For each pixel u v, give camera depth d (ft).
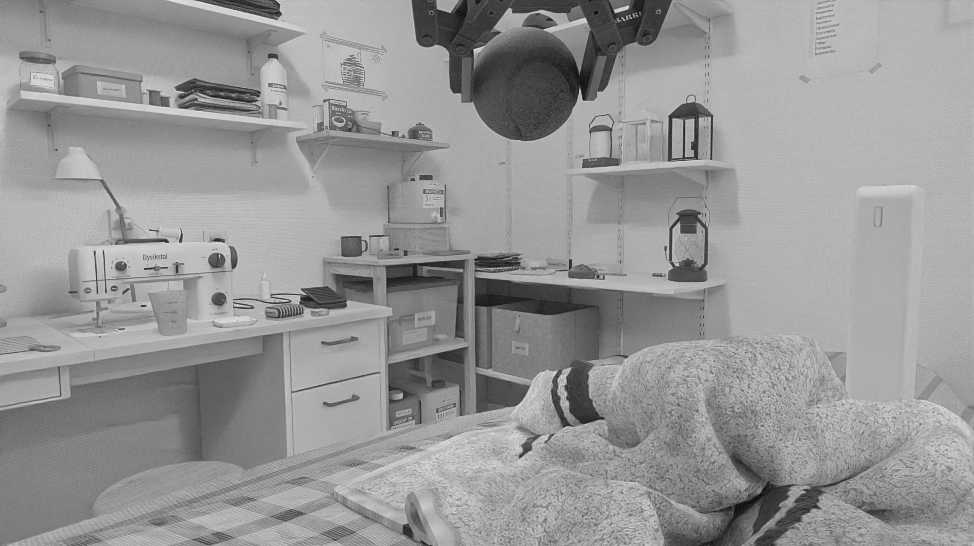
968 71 5.624
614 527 0.544
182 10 6.010
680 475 0.687
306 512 0.902
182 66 6.539
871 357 1.152
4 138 5.485
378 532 0.845
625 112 8.124
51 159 5.744
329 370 5.643
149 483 4.267
